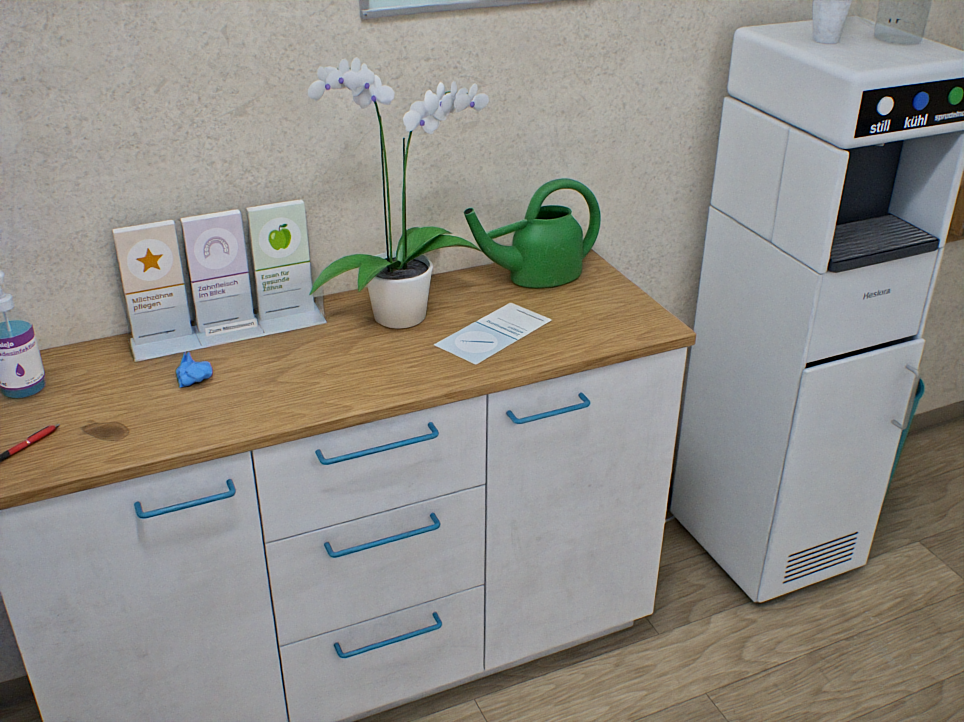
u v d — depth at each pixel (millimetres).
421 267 1884
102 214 1736
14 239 1695
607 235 2203
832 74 1804
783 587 2378
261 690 1865
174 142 1729
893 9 2230
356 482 1725
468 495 1845
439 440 1756
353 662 1929
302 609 1812
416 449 1745
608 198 2157
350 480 1718
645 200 2200
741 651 2286
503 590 2005
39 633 1607
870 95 1784
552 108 1999
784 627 2349
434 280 2042
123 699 1742
